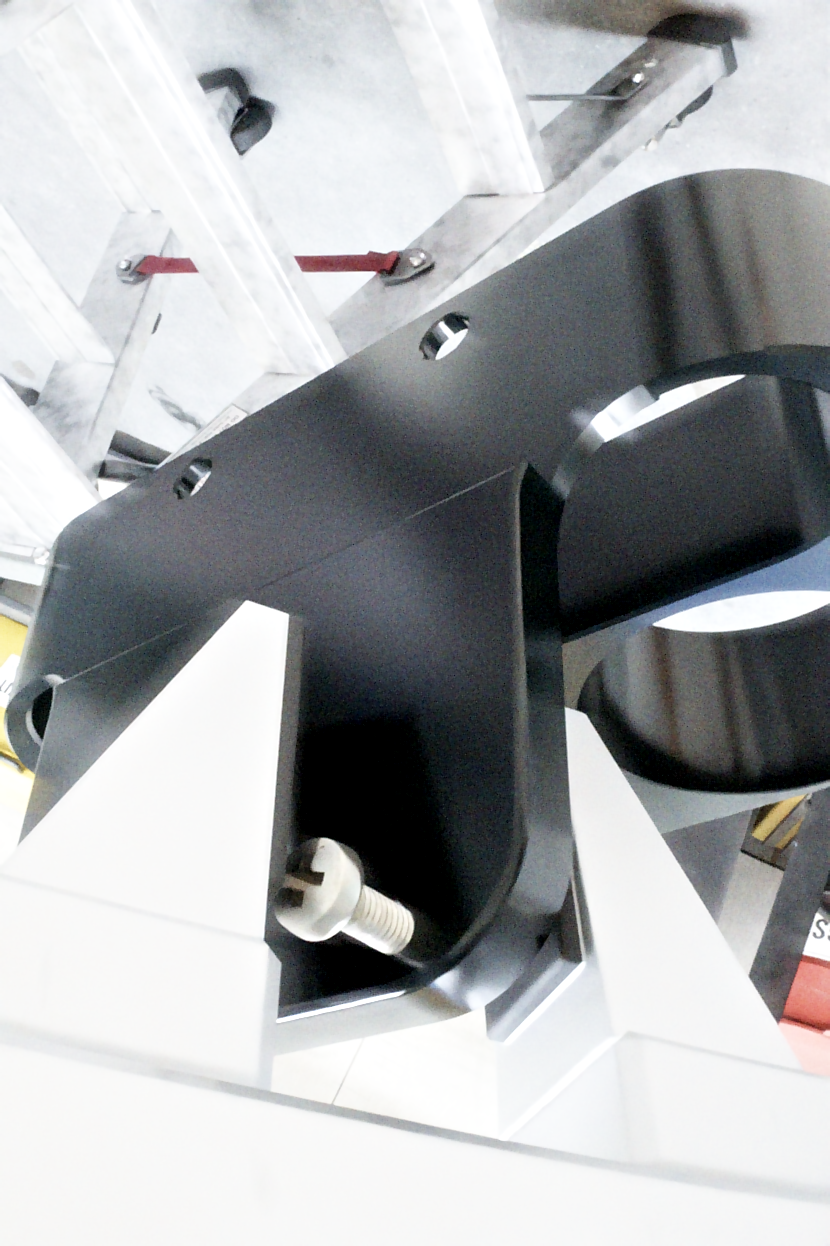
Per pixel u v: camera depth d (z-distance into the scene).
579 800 0.107
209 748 0.092
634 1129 0.080
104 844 0.081
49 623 0.172
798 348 0.115
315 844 0.090
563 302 0.134
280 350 1.010
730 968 0.099
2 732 2.168
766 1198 0.064
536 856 0.093
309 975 0.098
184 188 0.892
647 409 1.670
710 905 1.968
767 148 1.241
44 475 0.882
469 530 0.115
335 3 1.337
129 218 1.344
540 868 0.094
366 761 0.108
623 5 1.178
